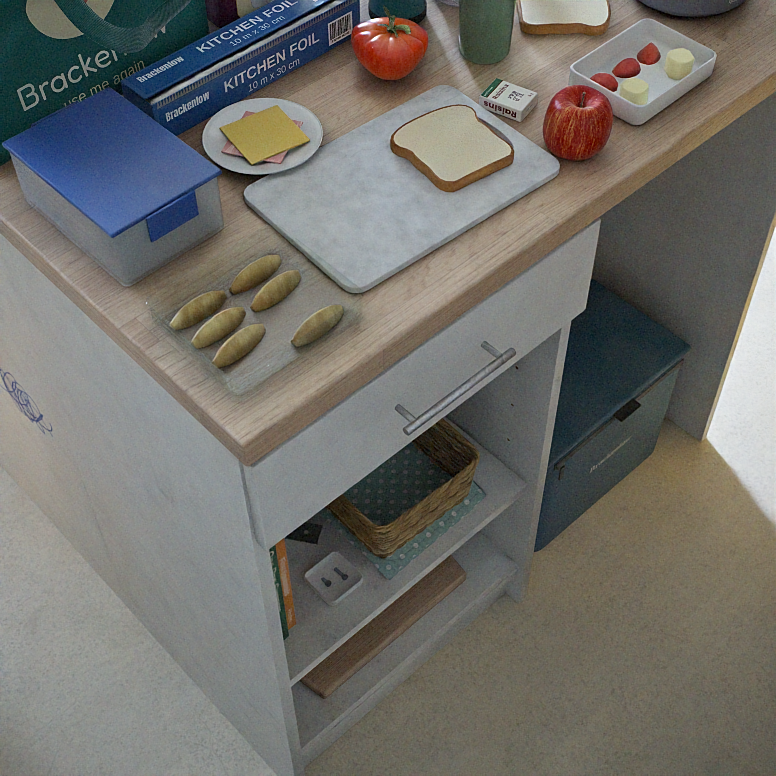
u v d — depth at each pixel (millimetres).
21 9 1253
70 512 1919
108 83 1375
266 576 1301
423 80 1421
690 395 2156
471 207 1265
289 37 1397
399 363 1193
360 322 1174
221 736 1856
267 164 1310
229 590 1418
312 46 1434
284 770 1754
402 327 1169
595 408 1900
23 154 1217
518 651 1944
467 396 1346
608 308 2038
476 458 1644
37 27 1282
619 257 2096
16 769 1824
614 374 1944
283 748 1675
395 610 1836
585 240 1327
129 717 1877
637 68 1417
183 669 1922
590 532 2088
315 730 1737
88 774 1819
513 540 1884
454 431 1675
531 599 2005
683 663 1928
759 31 1480
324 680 1763
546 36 1476
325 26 1430
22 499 2141
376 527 1574
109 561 1895
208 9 1477
